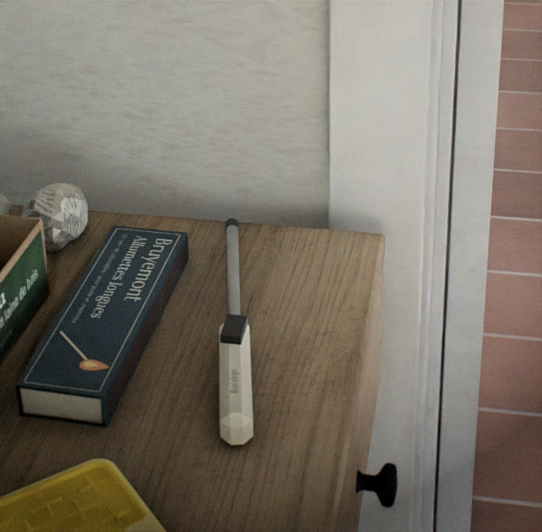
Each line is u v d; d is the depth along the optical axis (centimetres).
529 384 205.4
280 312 98.3
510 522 178.0
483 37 121.8
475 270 132.9
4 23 112.0
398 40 104.0
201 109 111.7
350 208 111.5
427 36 103.3
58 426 86.8
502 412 199.3
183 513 79.0
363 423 97.4
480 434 194.8
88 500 79.3
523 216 253.2
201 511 79.1
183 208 116.4
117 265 100.1
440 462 144.1
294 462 82.9
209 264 104.8
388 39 104.1
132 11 109.0
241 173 113.7
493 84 123.7
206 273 103.6
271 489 80.7
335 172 110.3
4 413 88.3
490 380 206.6
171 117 112.7
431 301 124.8
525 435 194.3
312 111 109.6
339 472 81.9
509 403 201.3
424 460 133.3
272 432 85.6
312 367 91.9
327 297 99.9
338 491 80.5
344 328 96.1
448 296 134.6
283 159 112.2
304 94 109.1
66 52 112.0
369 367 100.4
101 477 81.1
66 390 86.1
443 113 116.0
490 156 127.0
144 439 85.4
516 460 189.4
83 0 109.5
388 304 115.0
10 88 114.7
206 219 116.5
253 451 84.0
